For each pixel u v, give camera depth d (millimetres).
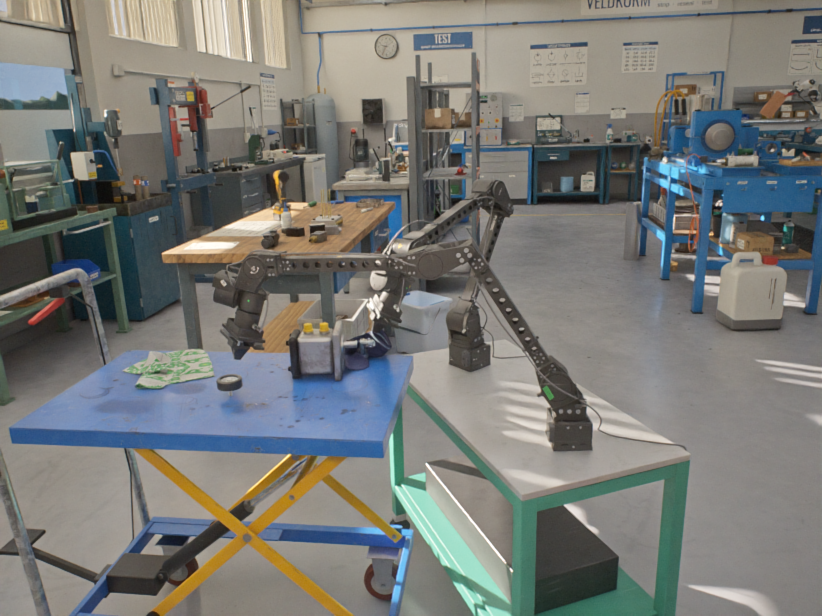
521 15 9986
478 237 6048
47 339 4543
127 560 1874
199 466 2823
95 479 2745
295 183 9048
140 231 4779
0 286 4233
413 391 1941
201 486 2669
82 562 2230
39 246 4588
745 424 3046
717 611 1930
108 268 4775
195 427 1453
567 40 9998
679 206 5678
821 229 4418
